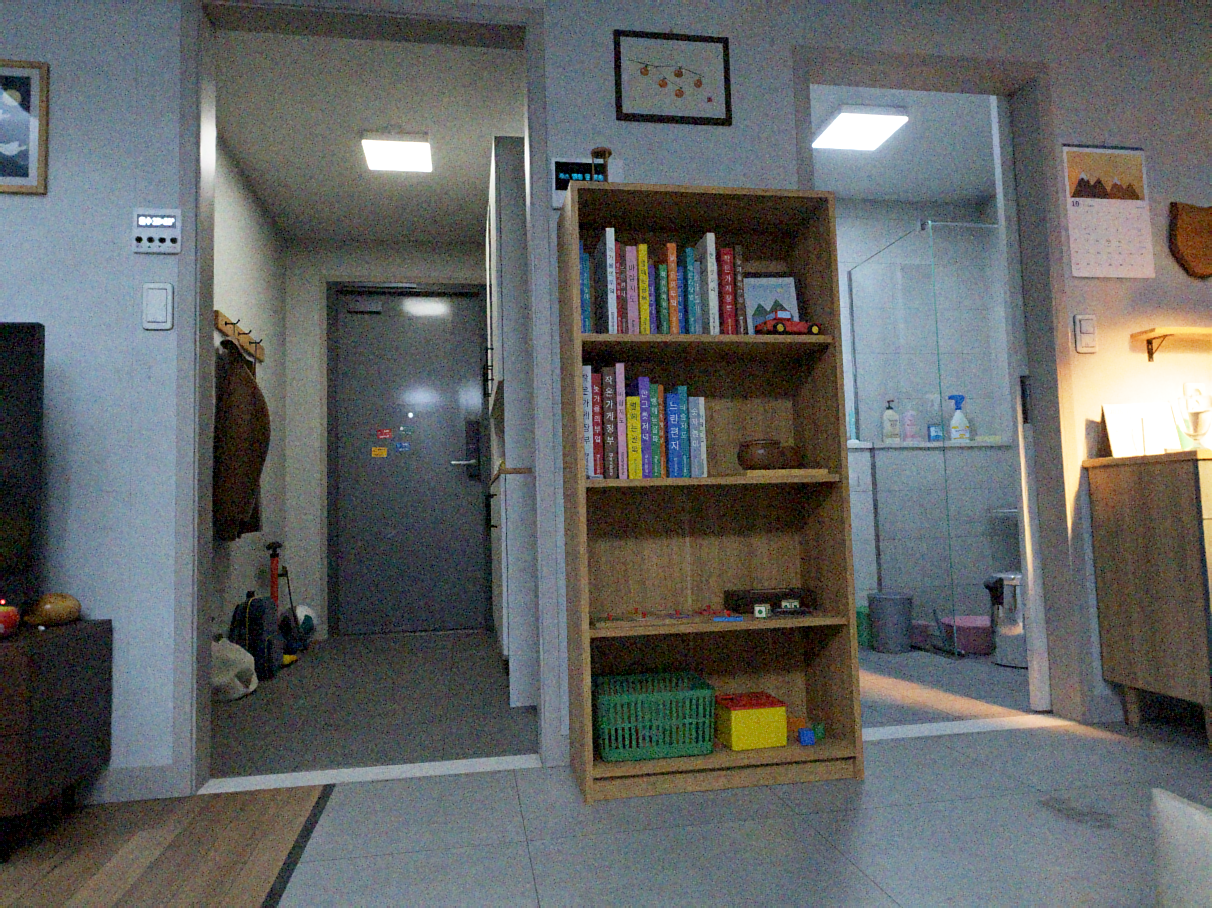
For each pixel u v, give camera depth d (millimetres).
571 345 2055
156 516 2109
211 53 2305
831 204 2144
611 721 1977
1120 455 2475
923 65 2582
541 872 1563
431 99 3313
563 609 2263
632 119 2398
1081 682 2503
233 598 3657
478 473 4982
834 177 4217
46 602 1921
